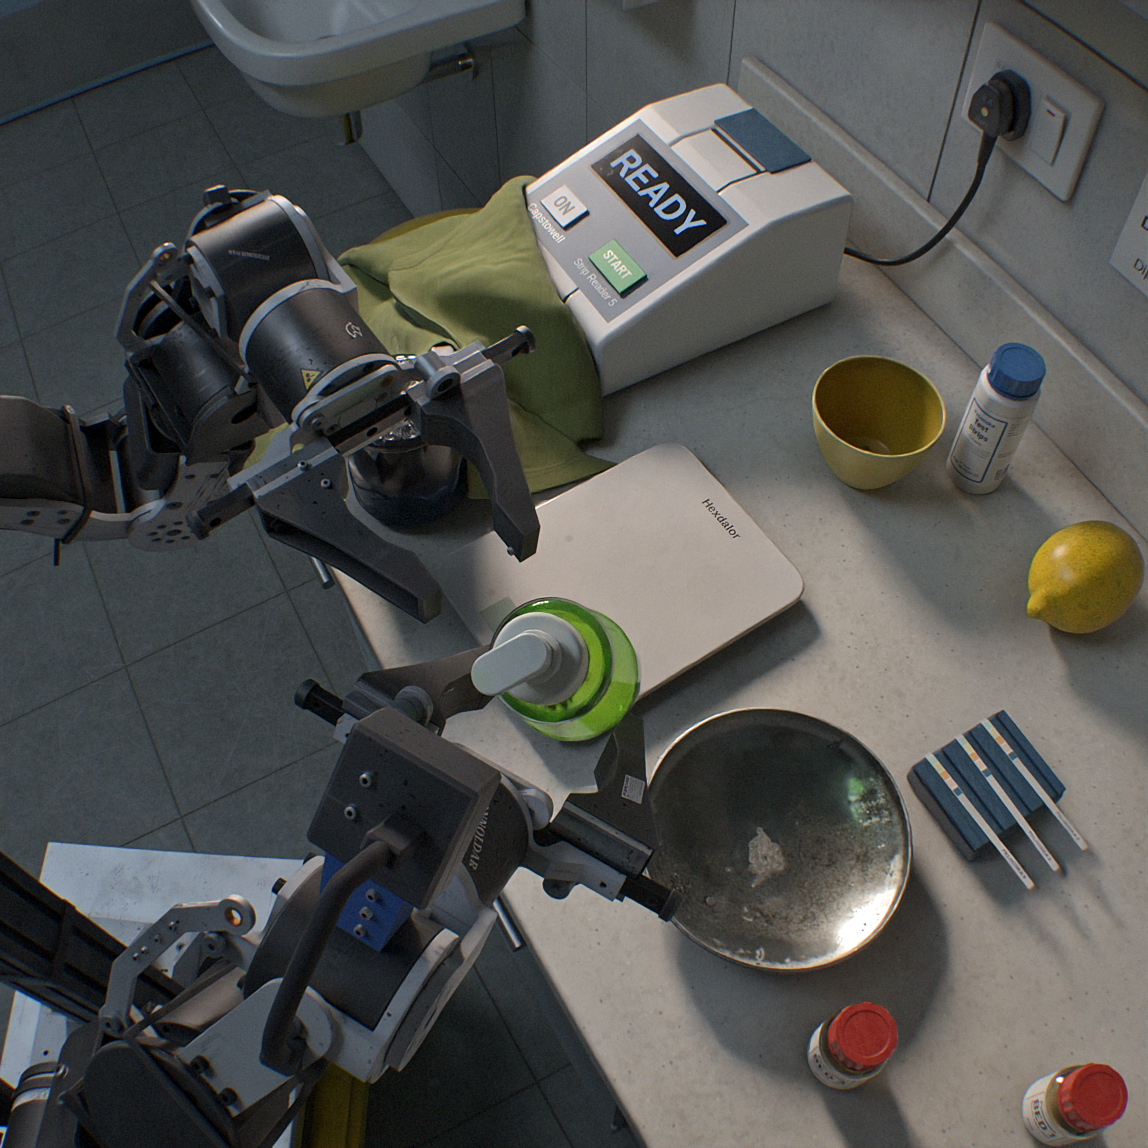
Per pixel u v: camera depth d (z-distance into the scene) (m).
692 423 0.888
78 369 2.159
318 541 0.477
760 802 0.711
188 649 1.804
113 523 0.652
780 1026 0.636
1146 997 0.637
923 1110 0.606
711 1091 0.616
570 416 0.859
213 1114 0.336
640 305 0.844
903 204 0.915
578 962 0.658
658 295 0.842
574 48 1.365
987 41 0.752
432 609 0.461
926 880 0.684
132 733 1.719
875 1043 0.562
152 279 0.510
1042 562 0.755
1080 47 0.690
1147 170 0.689
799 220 0.846
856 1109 0.608
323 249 0.517
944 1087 0.613
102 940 0.836
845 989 0.647
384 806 0.311
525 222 0.886
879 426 0.867
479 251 0.895
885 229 0.953
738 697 0.756
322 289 0.493
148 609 1.846
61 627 1.826
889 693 0.756
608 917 0.674
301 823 1.641
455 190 2.054
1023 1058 0.621
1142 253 0.721
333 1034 0.320
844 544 0.824
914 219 0.911
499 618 0.769
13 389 2.133
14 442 0.584
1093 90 0.698
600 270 0.865
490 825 0.403
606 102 1.356
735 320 0.904
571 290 0.871
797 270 0.895
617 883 0.430
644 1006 0.644
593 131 1.426
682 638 0.760
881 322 0.952
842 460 0.803
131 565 1.895
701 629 0.764
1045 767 0.699
